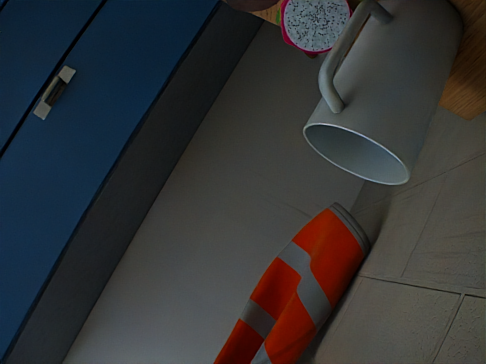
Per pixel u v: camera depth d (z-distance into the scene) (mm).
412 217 670
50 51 1037
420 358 390
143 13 1045
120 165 988
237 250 1352
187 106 1223
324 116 391
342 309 792
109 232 1138
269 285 898
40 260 919
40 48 1041
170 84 1023
